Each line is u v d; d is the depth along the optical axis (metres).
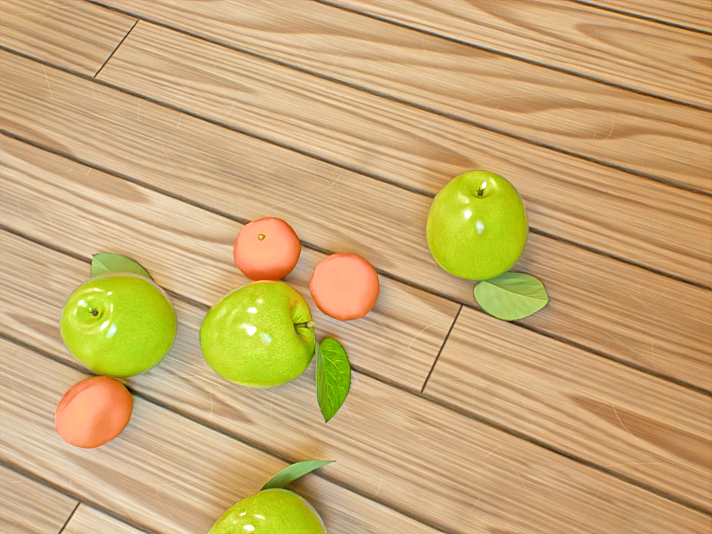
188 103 0.750
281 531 0.493
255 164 0.713
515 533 0.556
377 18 0.781
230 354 0.561
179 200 0.702
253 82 0.756
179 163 0.719
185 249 0.679
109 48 0.786
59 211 0.705
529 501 0.565
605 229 0.659
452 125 0.717
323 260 0.626
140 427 0.610
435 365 0.616
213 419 0.609
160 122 0.742
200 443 0.601
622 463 0.573
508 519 0.561
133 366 0.589
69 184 0.717
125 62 0.777
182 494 0.585
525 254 0.654
